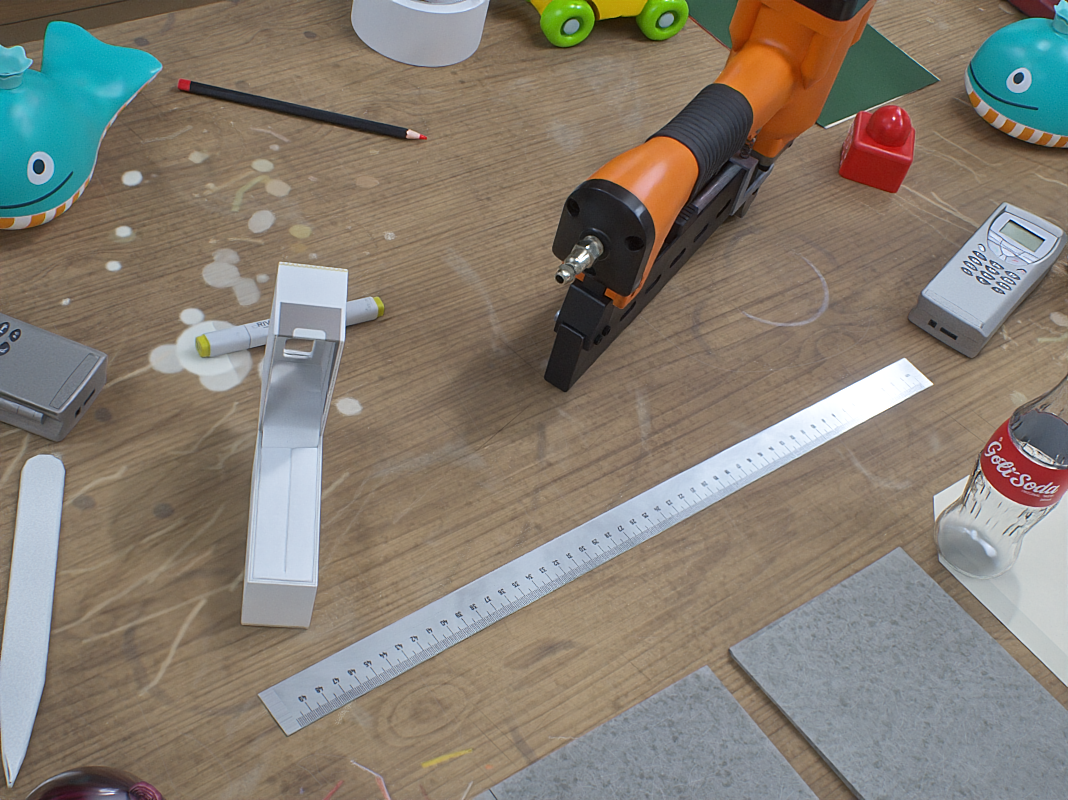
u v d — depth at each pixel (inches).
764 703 34.20
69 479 34.11
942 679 35.49
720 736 33.26
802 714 33.99
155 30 45.16
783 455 39.30
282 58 45.62
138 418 35.63
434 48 46.42
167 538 33.64
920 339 43.55
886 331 43.46
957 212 47.93
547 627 34.26
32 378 34.33
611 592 35.28
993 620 37.26
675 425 39.23
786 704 34.07
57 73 40.22
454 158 44.33
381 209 42.20
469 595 34.31
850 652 35.41
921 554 38.16
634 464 38.04
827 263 44.89
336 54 46.33
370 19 46.29
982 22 55.89
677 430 39.13
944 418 41.60
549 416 38.48
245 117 43.49
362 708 31.92
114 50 40.96
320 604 33.37
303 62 45.72
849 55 52.42
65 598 32.14
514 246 42.40
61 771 29.67
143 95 43.15
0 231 38.56
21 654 30.92
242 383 37.00
